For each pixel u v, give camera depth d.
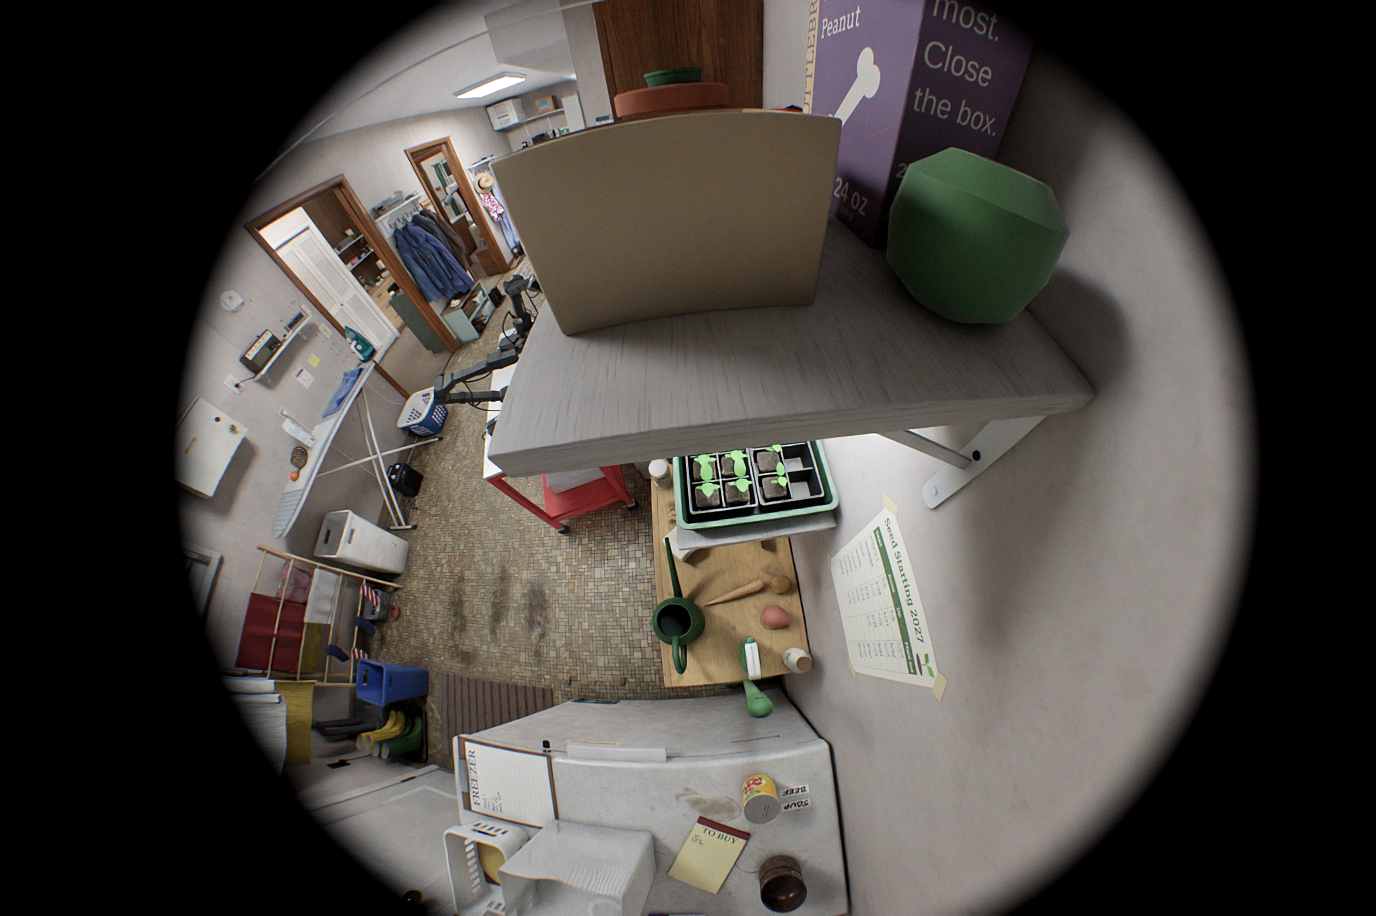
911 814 0.221
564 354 0.107
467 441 2.095
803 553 0.768
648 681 1.315
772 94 0.361
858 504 0.426
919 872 0.168
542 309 0.126
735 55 0.326
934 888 0.135
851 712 0.456
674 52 0.314
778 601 0.819
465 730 1.102
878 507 0.366
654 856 0.400
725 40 0.299
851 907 0.306
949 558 0.232
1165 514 0.061
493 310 3.052
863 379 0.095
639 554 1.644
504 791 0.462
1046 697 0.111
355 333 1.311
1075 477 0.111
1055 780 0.082
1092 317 0.086
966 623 0.203
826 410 0.089
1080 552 0.107
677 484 0.504
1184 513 0.052
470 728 1.112
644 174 0.066
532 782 0.486
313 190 0.787
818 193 0.075
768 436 0.096
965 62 0.052
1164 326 0.053
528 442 0.088
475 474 1.939
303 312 0.994
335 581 1.060
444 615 1.440
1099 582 0.093
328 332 1.214
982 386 0.093
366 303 2.577
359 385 1.296
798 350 0.102
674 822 0.456
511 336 1.422
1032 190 0.054
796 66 0.254
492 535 1.709
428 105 1.289
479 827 0.367
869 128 0.104
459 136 2.028
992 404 0.093
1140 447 0.073
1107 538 0.091
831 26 0.082
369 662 0.954
